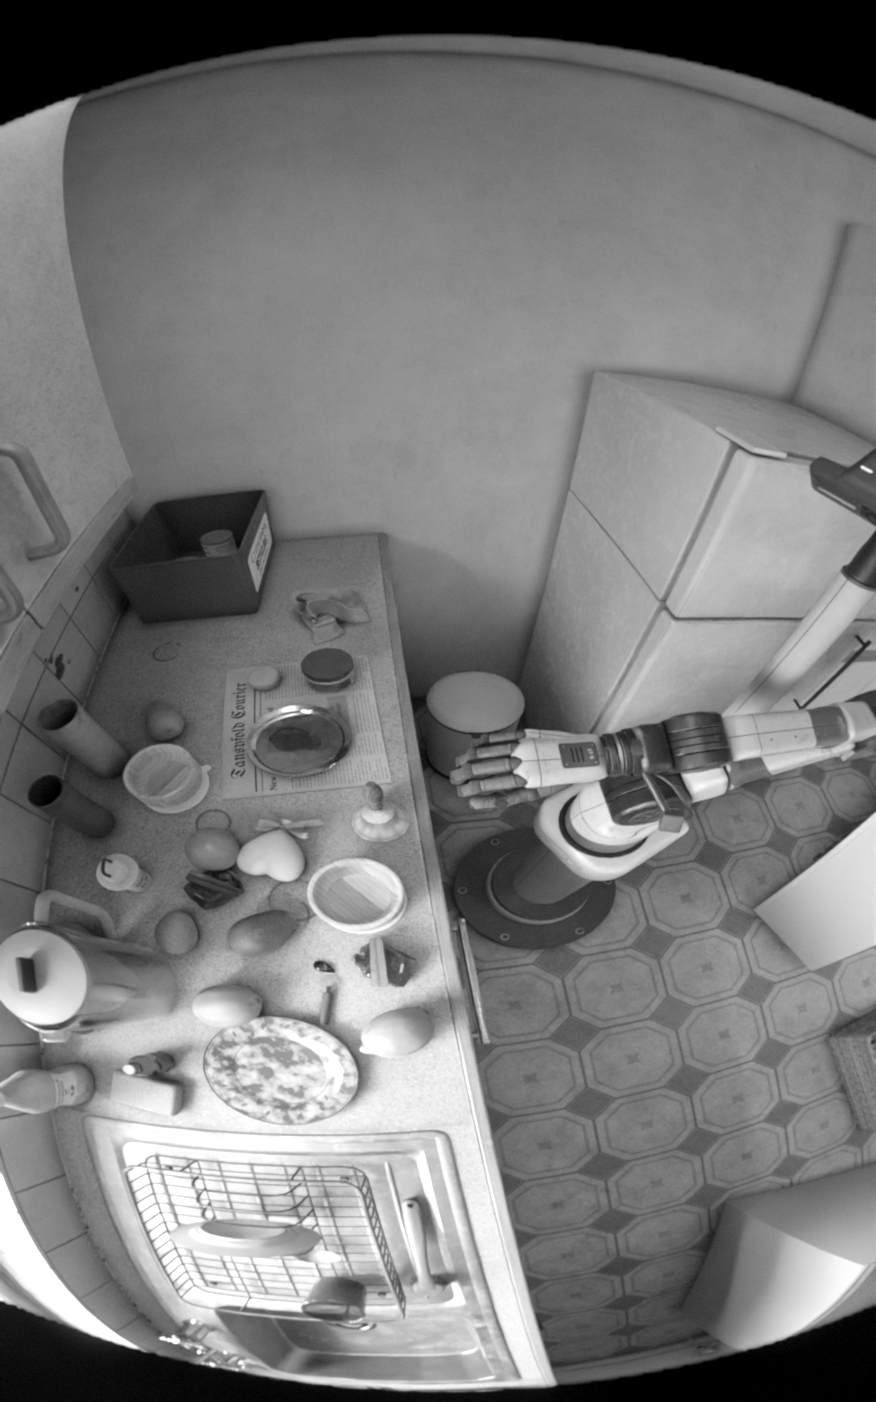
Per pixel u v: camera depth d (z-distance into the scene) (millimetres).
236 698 931
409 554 1395
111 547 1030
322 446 1039
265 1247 238
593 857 869
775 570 755
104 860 606
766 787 1826
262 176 374
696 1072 1129
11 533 295
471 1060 545
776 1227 492
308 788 816
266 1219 339
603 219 520
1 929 530
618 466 917
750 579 773
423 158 374
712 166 329
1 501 275
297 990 605
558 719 1583
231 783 816
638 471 849
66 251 205
